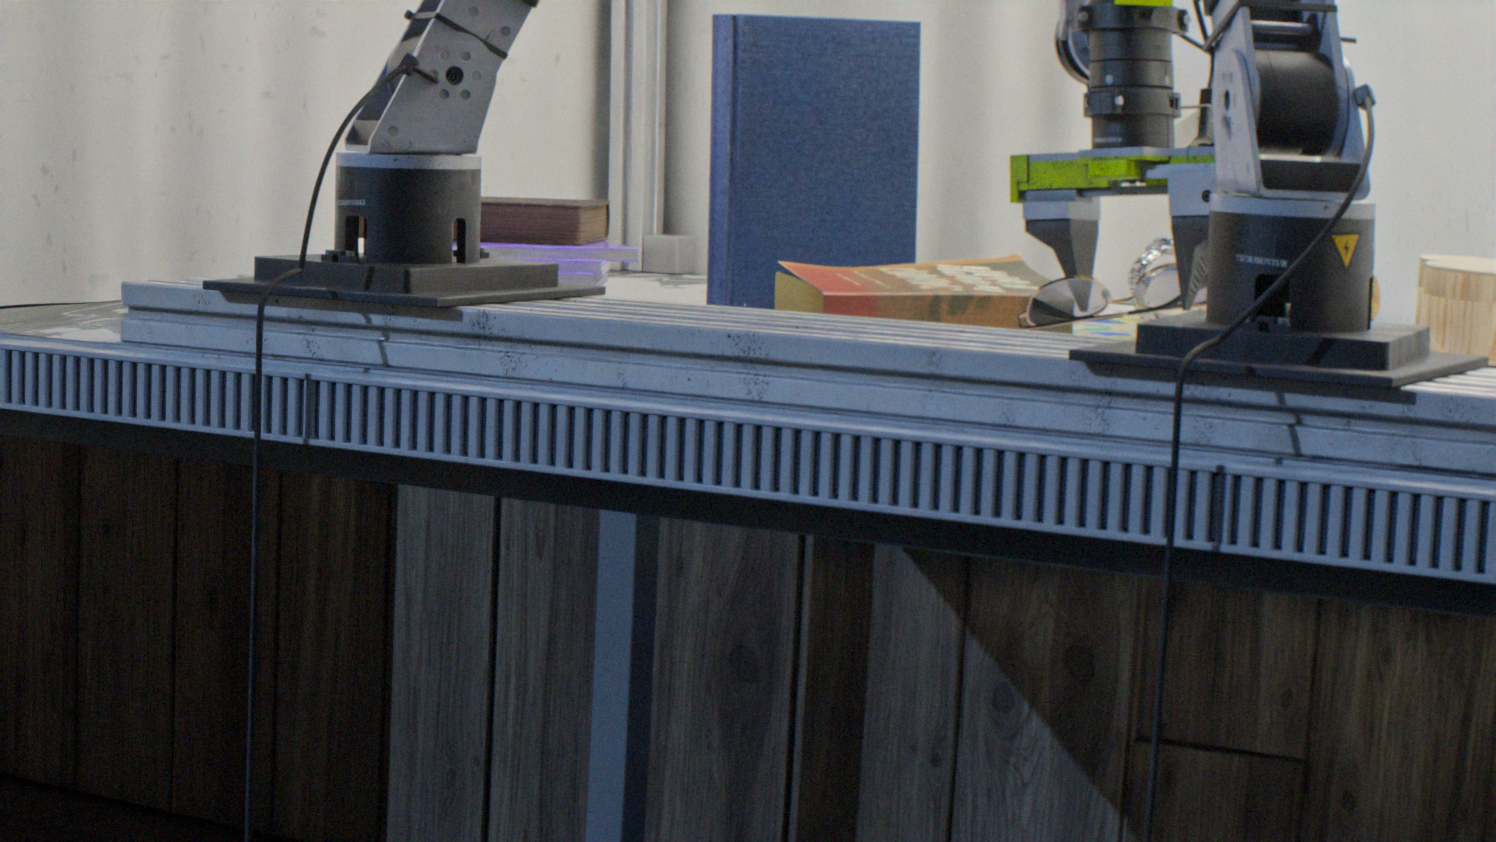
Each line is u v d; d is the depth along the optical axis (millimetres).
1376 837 2529
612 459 1669
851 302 1982
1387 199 2344
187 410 1889
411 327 1814
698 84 2812
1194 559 1463
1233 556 1447
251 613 1826
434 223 1863
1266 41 1538
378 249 1869
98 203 2333
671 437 1641
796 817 2969
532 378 1755
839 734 2930
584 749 3148
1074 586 2740
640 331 1699
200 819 4349
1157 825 2688
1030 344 1590
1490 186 2283
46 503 4456
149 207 2391
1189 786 2663
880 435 1547
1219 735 2641
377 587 4042
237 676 4225
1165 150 1788
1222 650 2635
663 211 2866
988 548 1549
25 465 4481
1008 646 2792
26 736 4520
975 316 1990
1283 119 1478
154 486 4307
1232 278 1475
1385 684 2517
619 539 2845
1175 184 1774
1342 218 1444
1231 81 1499
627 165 2835
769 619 2980
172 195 2414
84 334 2039
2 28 2264
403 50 1899
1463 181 2301
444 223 1865
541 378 1750
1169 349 1470
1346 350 1412
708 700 3037
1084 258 1854
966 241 2627
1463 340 1960
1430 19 2299
